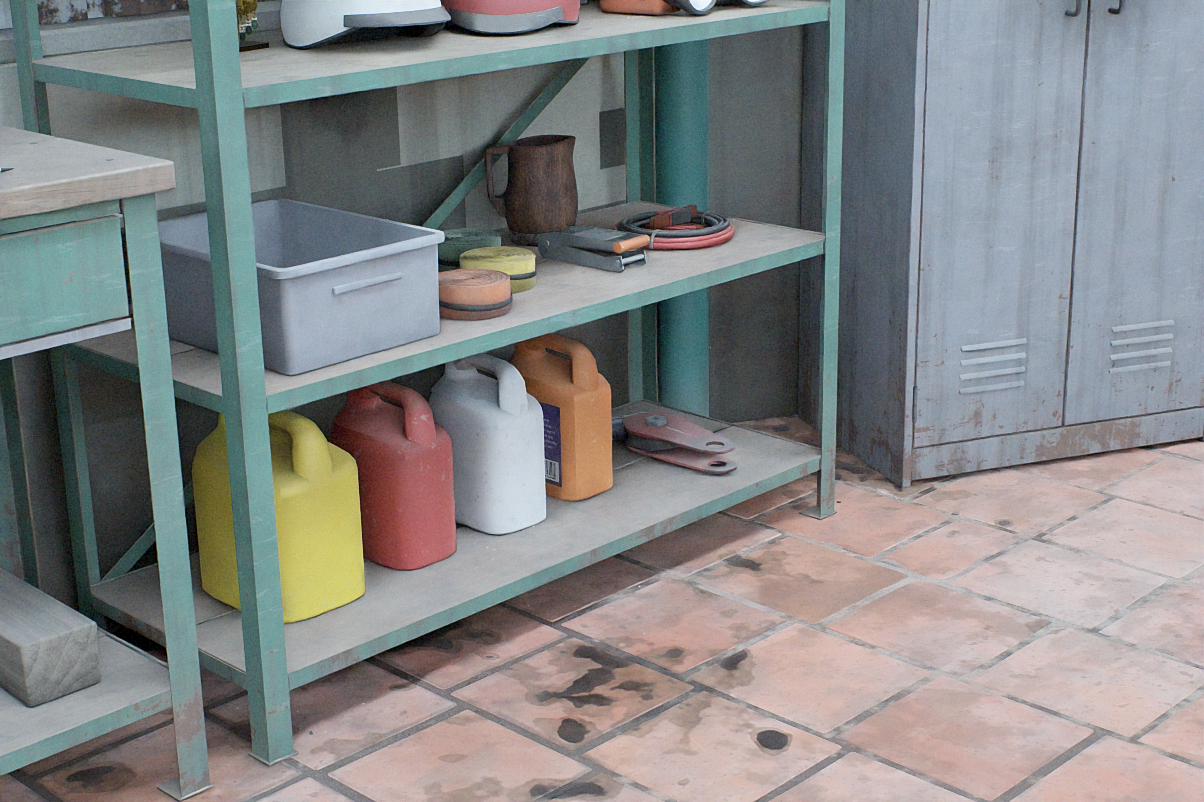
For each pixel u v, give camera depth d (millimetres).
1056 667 2787
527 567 2880
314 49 2655
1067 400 3587
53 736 2298
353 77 2413
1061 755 2537
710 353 3831
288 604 2679
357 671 2813
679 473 3269
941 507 3418
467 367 3029
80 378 2822
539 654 2858
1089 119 3424
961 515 3385
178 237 2767
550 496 3163
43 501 2819
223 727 2655
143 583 2846
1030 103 3372
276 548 2474
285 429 2667
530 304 2839
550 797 2453
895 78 3345
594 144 3521
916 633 2906
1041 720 2628
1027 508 3406
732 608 3008
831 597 3043
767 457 3341
